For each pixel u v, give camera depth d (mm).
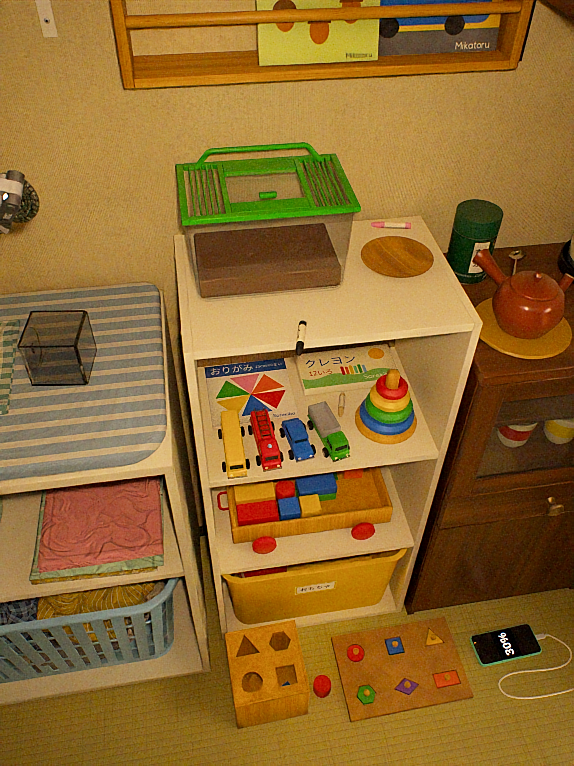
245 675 1419
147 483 1221
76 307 1072
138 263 1131
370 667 1451
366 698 1403
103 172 1008
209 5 873
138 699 1408
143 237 1098
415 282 998
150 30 882
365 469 1432
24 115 931
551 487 1221
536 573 1466
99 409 915
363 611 1539
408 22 885
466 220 1053
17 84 901
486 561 1386
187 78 850
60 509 1186
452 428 1092
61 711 1389
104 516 1178
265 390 1227
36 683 1376
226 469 1105
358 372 1247
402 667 1451
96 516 1178
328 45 869
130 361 984
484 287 1124
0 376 946
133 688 1424
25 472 848
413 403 1218
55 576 1101
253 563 1303
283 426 1148
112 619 1210
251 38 910
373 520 1331
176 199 1060
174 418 1060
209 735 1360
